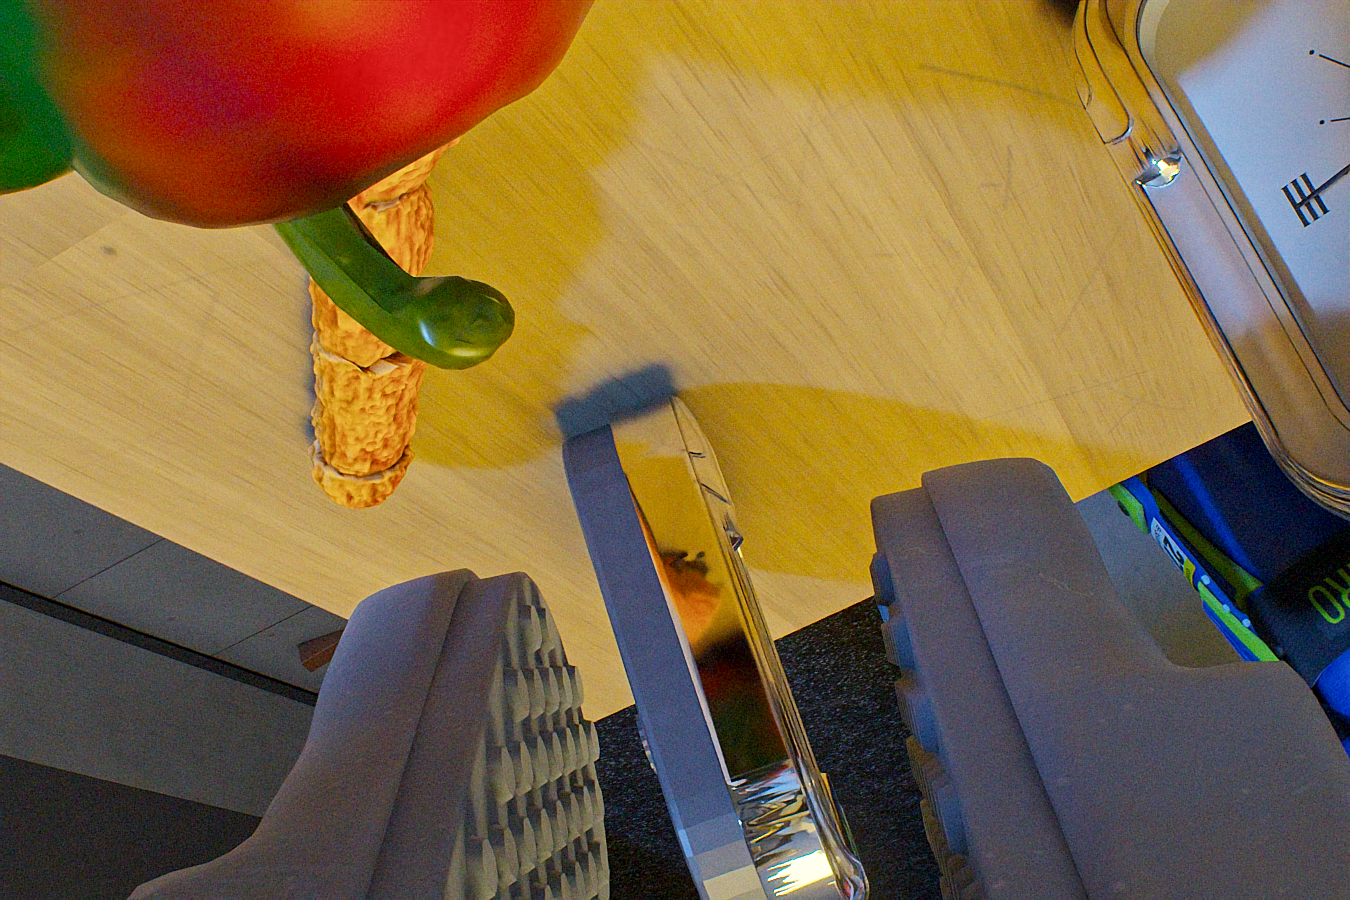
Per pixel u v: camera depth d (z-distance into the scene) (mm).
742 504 356
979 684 73
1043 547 84
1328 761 60
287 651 2250
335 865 68
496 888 73
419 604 94
